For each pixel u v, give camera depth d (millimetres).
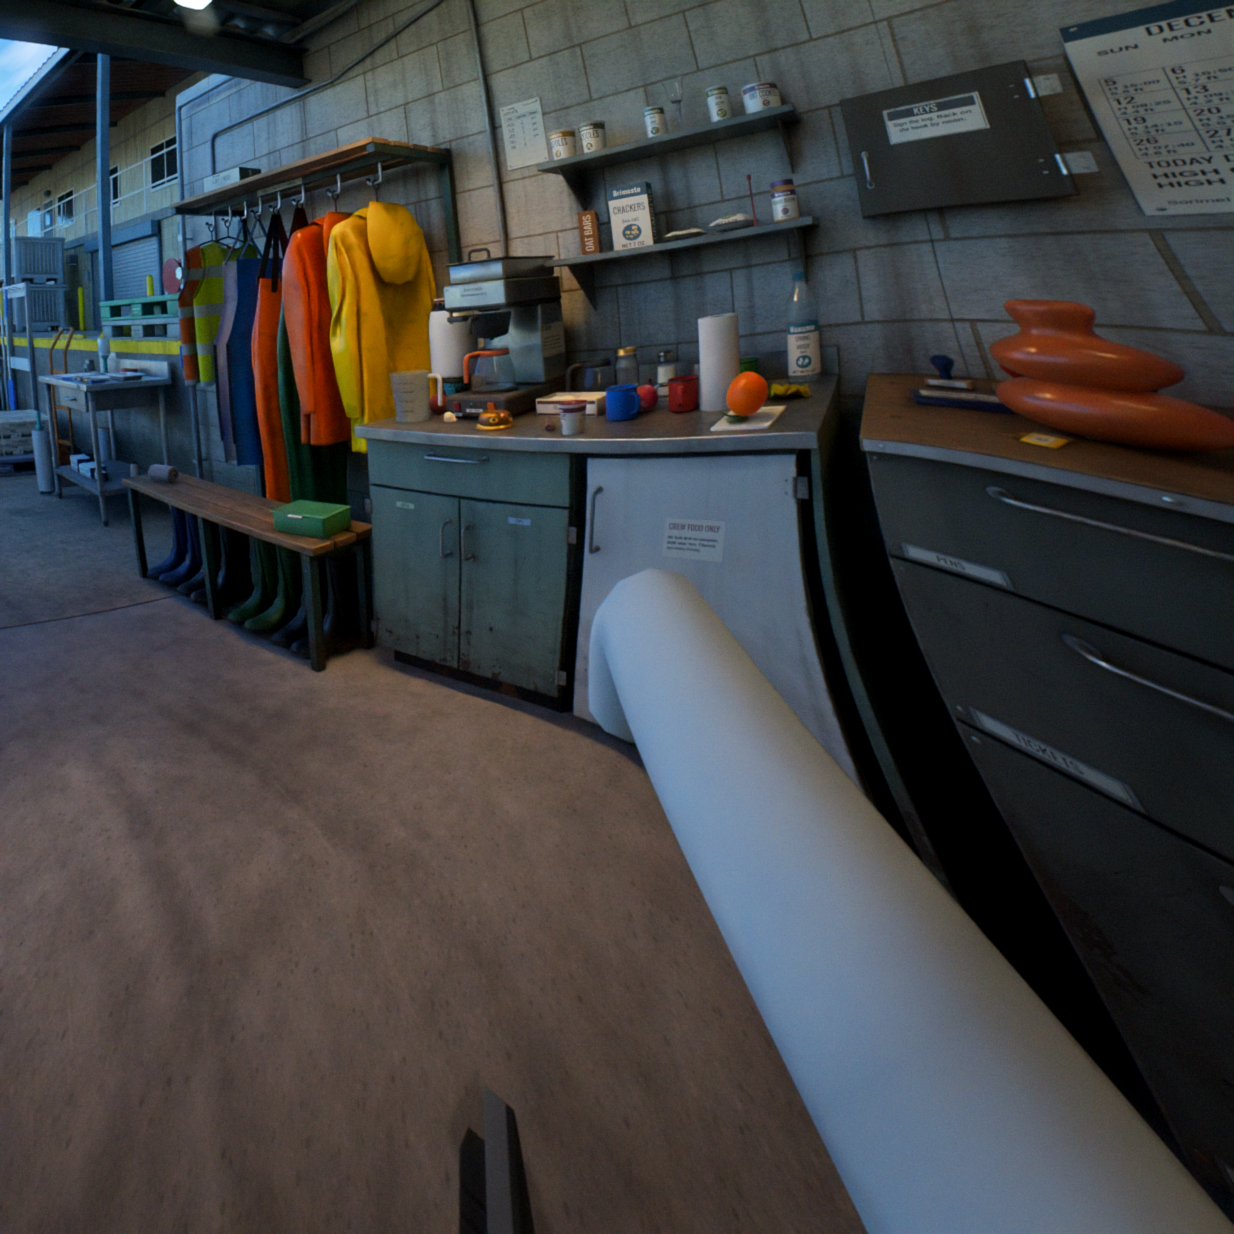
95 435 3606
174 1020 824
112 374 3924
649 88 1880
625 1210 714
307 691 1649
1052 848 771
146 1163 744
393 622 1769
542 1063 781
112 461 4417
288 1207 713
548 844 990
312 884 949
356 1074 774
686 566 1126
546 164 1968
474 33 2396
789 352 1359
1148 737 721
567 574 1361
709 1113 766
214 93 3805
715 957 872
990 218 1139
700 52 1732
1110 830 745
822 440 994
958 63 1183
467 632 1554
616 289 1953
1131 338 1037
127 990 854
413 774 1186
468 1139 134
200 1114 763
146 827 1072
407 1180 720
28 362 6142
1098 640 731
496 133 2348
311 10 3209
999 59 1143
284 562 2196
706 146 1725
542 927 885
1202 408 772
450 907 908
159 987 852
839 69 1372
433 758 1235
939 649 808
